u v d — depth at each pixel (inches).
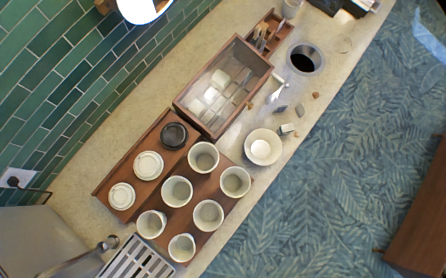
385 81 74.18
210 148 27.21
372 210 65.39
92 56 23.15
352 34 36.53
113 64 26.74
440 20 81.90
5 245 17.74
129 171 28.26
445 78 75.39
